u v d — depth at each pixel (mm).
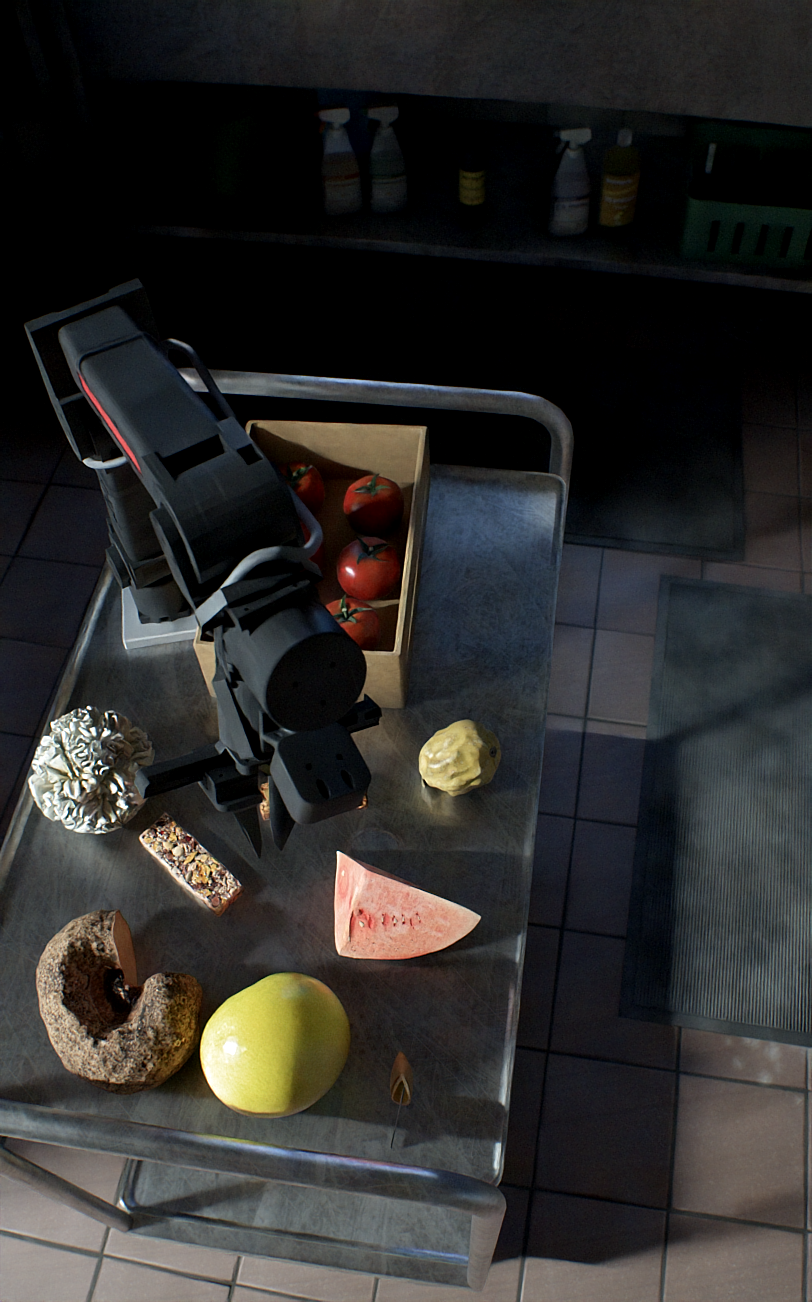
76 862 1015
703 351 2610
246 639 609
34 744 2060
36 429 2526
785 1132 1644
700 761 1995
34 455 2480
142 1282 1552
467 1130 876
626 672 2113
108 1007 887
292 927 976
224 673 669
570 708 2073
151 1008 863
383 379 2572
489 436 2460
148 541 993
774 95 2133
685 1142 1642
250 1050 814
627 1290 1530
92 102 2424
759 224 2411
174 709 1105
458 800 1041
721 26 2043
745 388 2537
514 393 1182
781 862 1882
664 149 2776
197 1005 887
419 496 1135
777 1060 1703
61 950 886
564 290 2747
